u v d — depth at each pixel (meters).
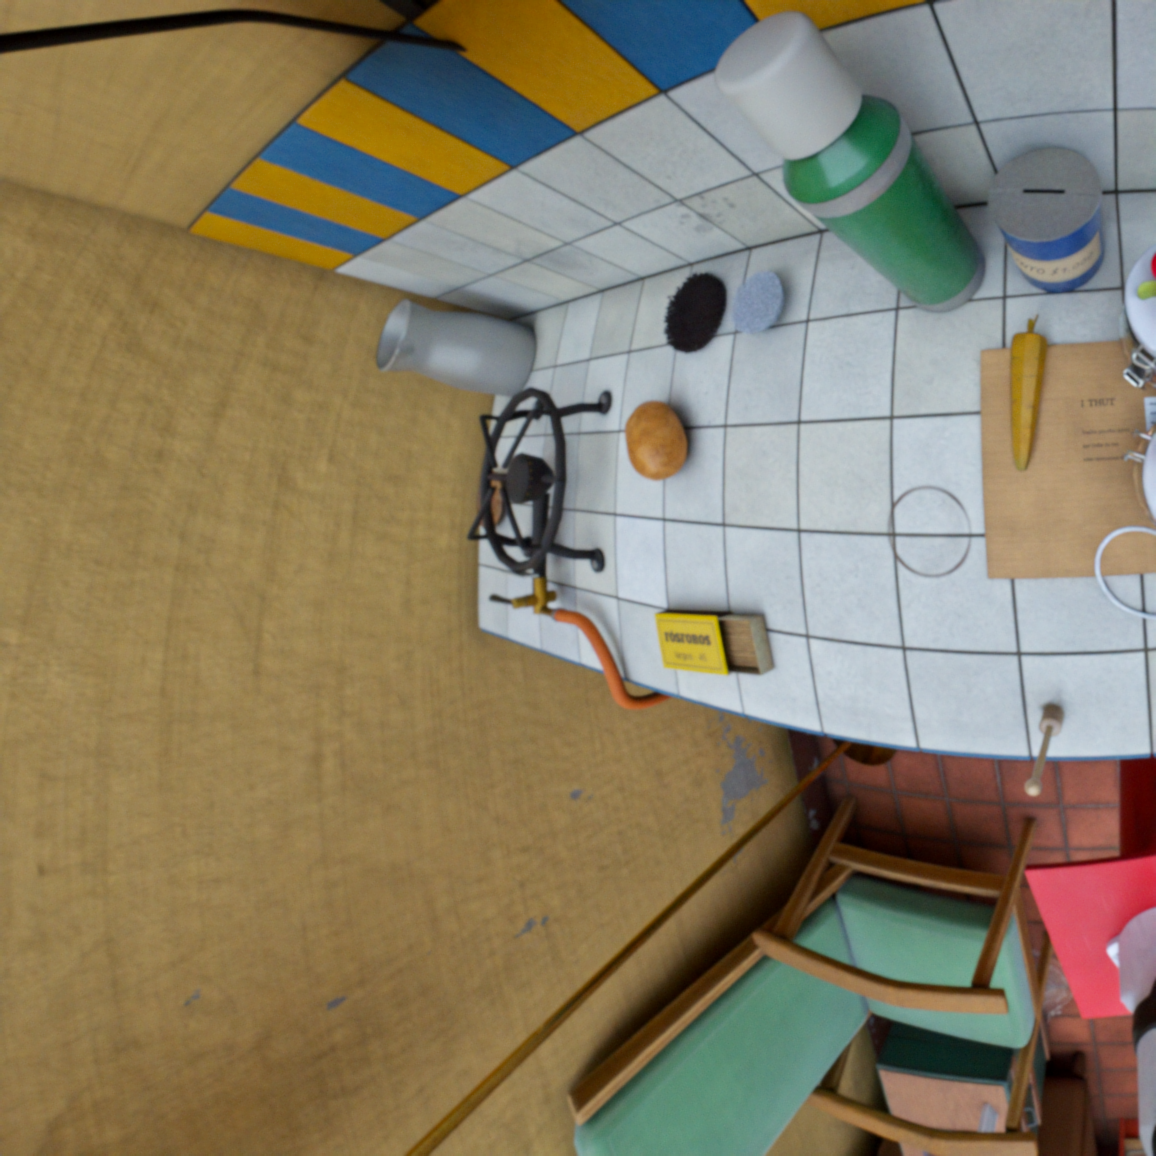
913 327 0.403
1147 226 0.420
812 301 0.409
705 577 0.354
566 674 0.442
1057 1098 0.657
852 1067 0.618
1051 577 0.359
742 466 0.377
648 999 0.326
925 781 1.087
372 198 0.149
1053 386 0.388
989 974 0.527
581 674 0.470
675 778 0.585
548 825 0.326
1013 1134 0.384
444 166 0.160
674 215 0.325
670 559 0.356
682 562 0.356
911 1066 0.525
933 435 0.384
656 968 0.366
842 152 0.198
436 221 0.200
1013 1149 0.362
